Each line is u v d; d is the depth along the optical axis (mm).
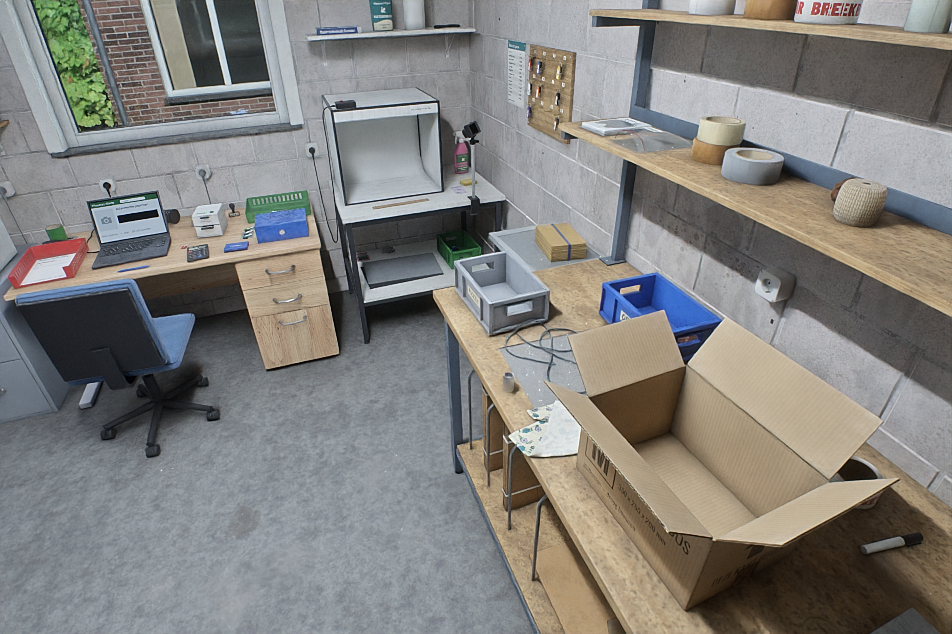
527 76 2442
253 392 2716
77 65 5971
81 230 2857
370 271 3214
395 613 1731
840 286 1162
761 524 737
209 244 2576
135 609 1737
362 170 3173
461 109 3267
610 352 1059
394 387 2733
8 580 1816
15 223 2721
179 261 2419
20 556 1901
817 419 871
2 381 2423
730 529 978
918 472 1063
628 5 1658
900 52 941
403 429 2472
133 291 1944
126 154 2752
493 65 2796
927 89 912
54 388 2601
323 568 1873
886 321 1075
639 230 1863
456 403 2020
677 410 1159
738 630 822
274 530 2010
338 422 2518
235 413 2581
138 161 2789
